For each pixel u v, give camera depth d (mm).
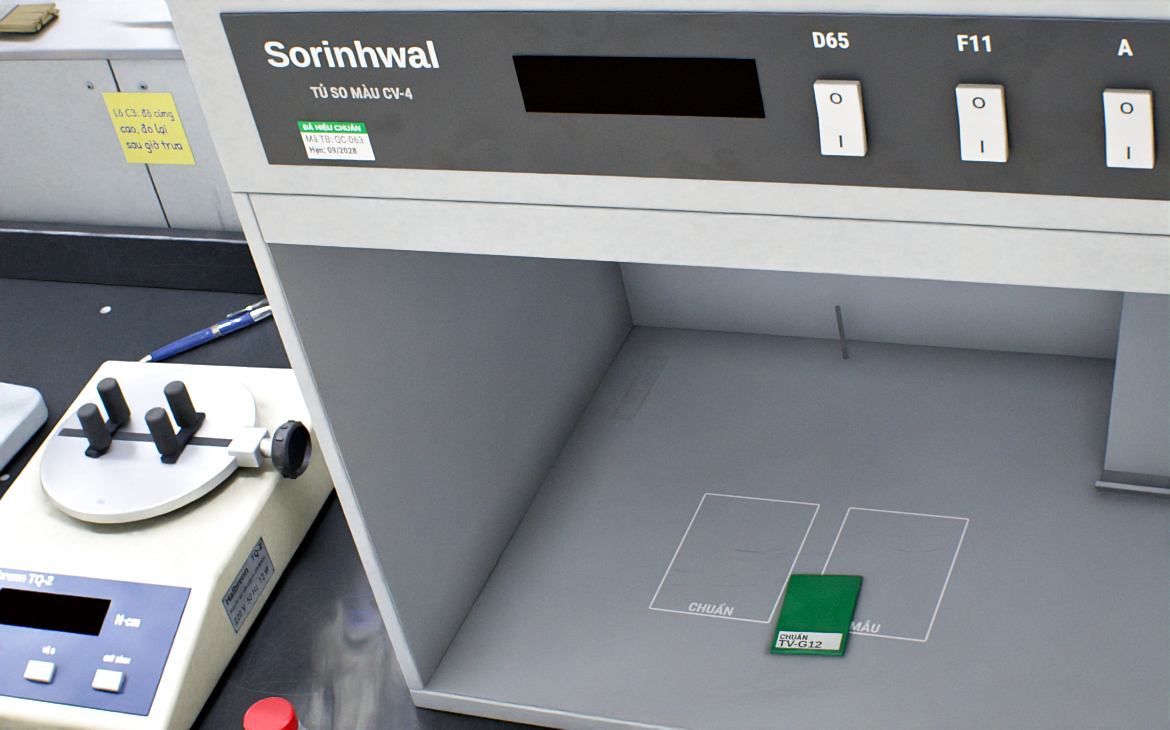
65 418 1689
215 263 1920
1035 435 1522
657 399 1648
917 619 1399
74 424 1644
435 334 1421
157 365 1723
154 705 1445
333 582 1581
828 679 1372
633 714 1383
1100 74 947
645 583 1482
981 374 1591
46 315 1975
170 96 1841
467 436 1474
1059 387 1560
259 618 1565
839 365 1636
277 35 1115
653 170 1080
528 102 1081
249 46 1127
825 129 1016
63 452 1616
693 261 1111
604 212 1112
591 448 1616
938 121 997
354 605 1555
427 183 1145
